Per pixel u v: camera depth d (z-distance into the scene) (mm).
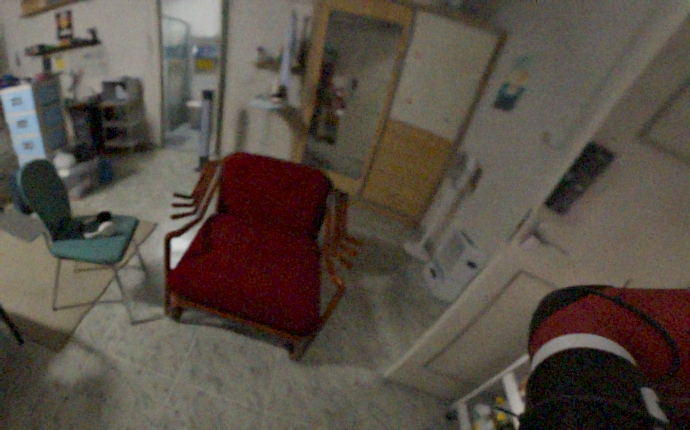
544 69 541
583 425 57
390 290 1617
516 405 557
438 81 1245
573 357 86
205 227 1368
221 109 3059
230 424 1137
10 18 2668
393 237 2070
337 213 1227
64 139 2419
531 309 537
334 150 2168
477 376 844
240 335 1451
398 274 1727
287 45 1599
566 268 391
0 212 2549
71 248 1271
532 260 463
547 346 118
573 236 338
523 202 840
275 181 1276
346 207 1249
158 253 1945
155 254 1939
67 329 1520
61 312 1612
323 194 1212
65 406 1227
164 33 3681
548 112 584
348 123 1924
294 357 1240
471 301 688
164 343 1444
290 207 1316
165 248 1158
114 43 2661
